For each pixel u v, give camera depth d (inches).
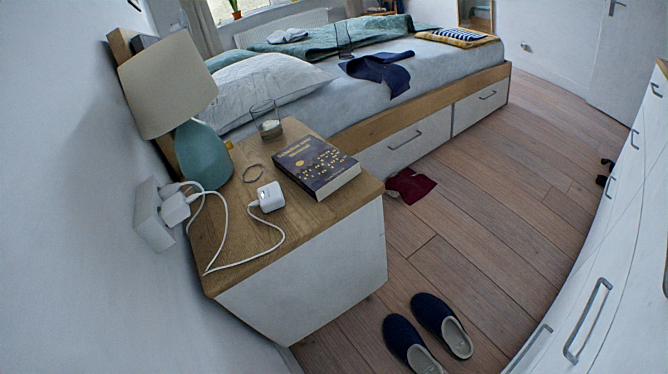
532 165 46.97
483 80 52.13
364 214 21.20
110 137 13.05
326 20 125.77
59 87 7.09
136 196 14.43
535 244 34.89
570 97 66.05
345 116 39.55
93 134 10.49
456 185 47.44
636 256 8.21
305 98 37.16
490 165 49.38
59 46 7.06
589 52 52.36
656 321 3.73
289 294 21.64
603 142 47.04
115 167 12.58
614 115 52.27
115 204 10.94
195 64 16.30
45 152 5.53
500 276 33.21
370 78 38.96
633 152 18.91
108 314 6.24
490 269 34.47
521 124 57.78
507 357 24.85
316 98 36.69
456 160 52.21
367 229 22.63
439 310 29.84
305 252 19.71
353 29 68.75
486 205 42.76
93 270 6.65
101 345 4.93
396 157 49.10
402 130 45.99
